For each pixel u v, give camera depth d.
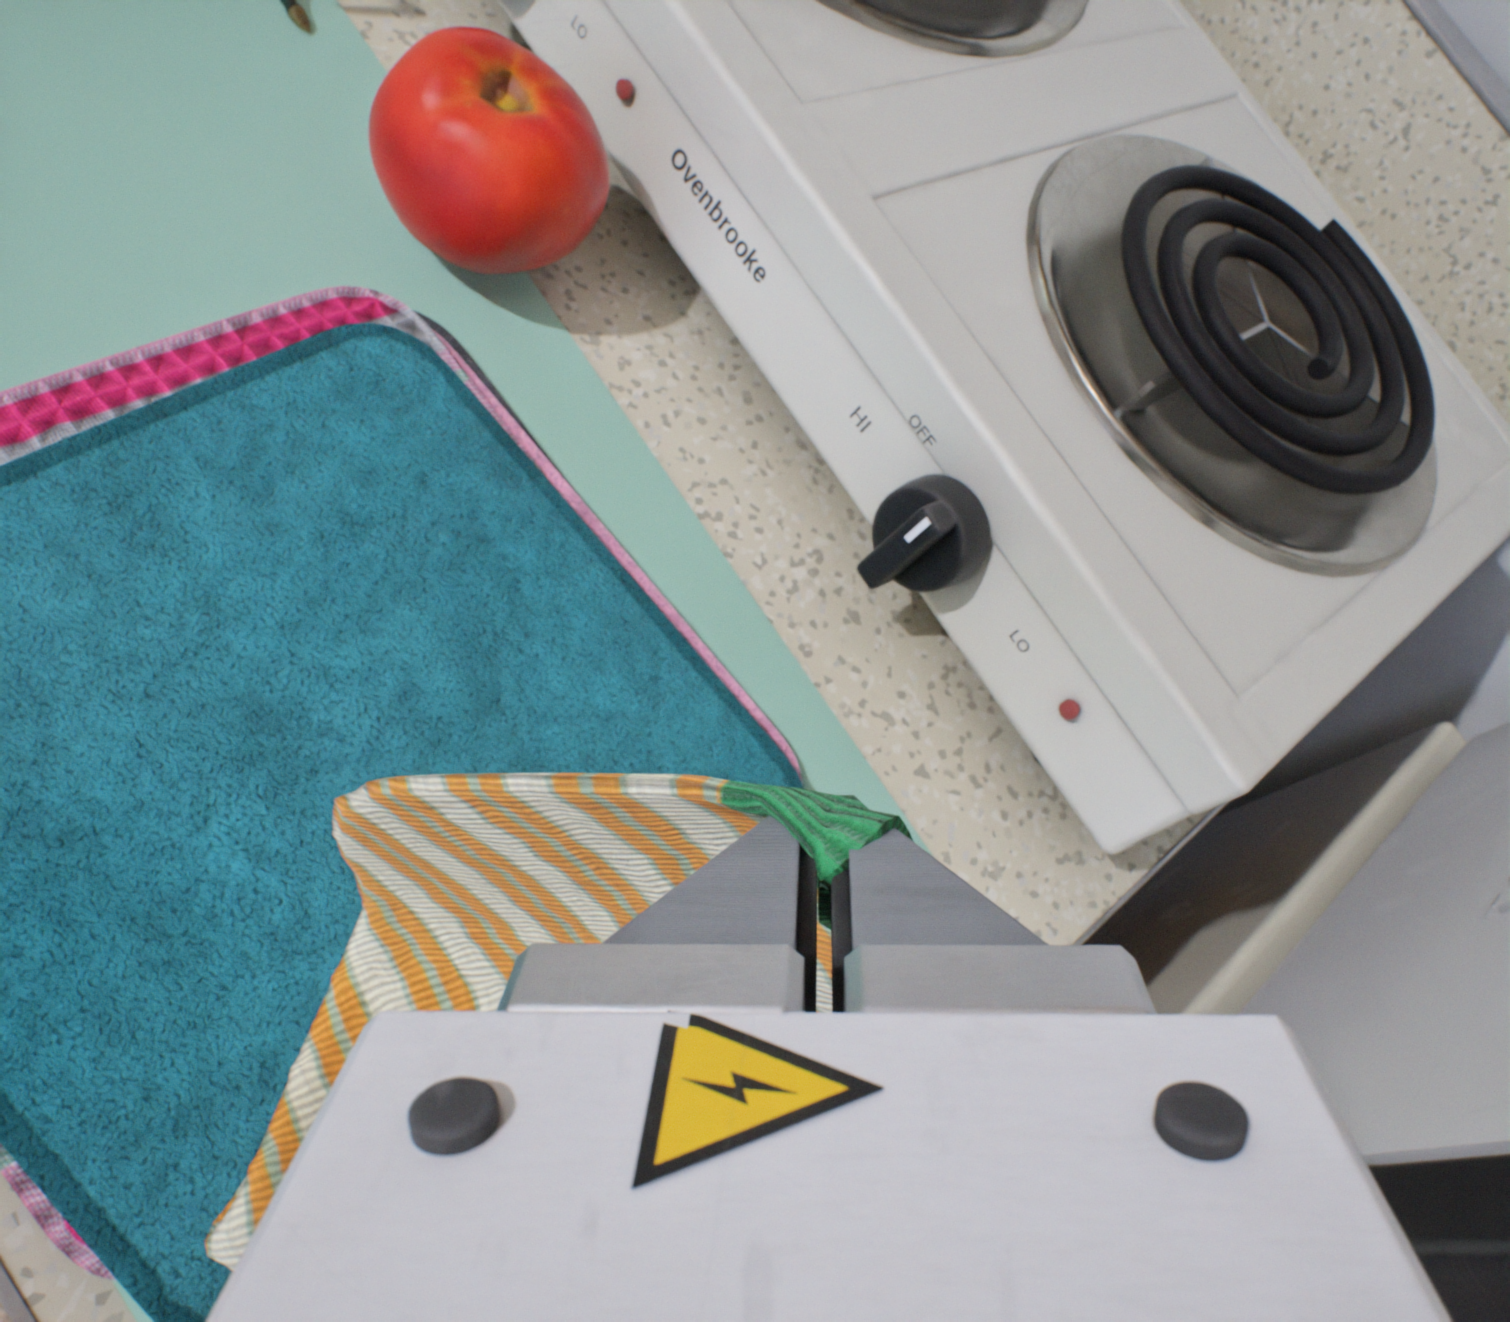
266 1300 0.070
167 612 0.273
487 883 0.221
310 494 0.299
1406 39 0.513
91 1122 0.229
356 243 0.346
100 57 0.333
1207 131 0.452
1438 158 0.523
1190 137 0.445
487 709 0.297
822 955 0.192
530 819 0.184
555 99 0.325
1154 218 0.425
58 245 0.306
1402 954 0.386
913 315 0.335
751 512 0.372
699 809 0.162
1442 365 0.461
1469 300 0.538
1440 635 0.635
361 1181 0.078
